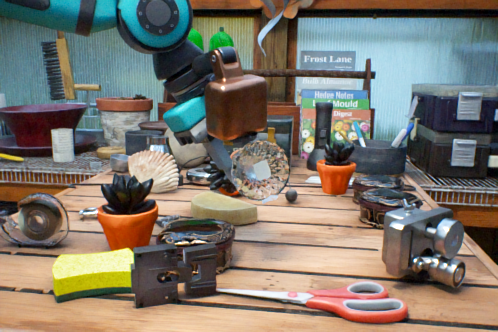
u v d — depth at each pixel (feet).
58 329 1.423
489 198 3.451
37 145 4.403
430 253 1.838
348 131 4.317
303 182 3.409
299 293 1.630
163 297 1.577
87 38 5.497
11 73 5.709
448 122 3.610
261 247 2.116
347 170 2.987
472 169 3.656
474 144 3.563
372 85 5.195
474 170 3.655
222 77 1.615
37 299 1.607
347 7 4.847
